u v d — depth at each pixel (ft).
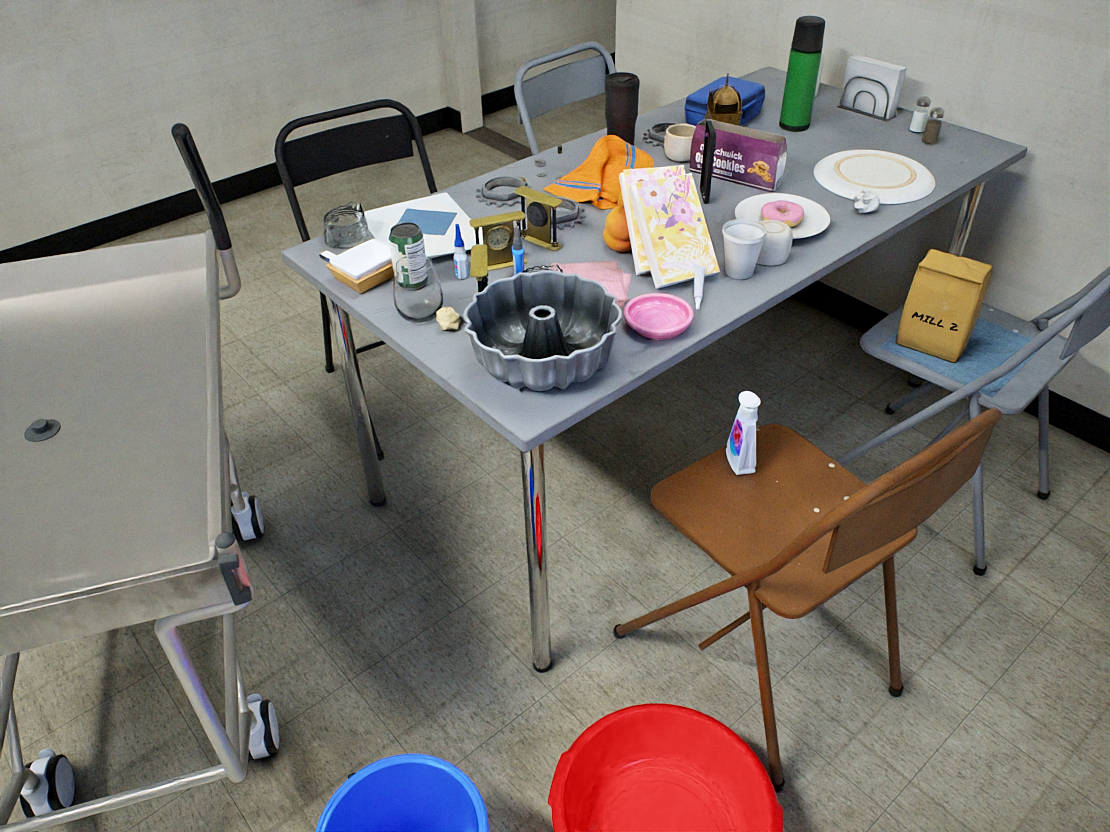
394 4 12.139
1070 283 7.486
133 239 11.160
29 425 4.890
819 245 5.964
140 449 4.723
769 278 5.656
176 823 5.475
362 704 6.083
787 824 5.405
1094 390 7.733
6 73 9.542
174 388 5.121
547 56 8.498
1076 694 6.046
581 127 13.620
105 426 4.872
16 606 3.618
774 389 8.636
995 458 7.839
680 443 8.062
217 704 6.103
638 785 5.596
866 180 6.571
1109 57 6.543
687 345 5.116
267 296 10.085
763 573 4.644
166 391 5.101
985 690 6.081
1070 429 8.049
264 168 12.015
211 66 10.924
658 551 7.085
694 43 9.411
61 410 4.985
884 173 6.656
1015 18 6.914
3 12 9.266
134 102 10.535
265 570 7.006
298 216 7.530
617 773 5.657
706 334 5.197
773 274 5.692
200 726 5.977
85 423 4.895
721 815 5.447
